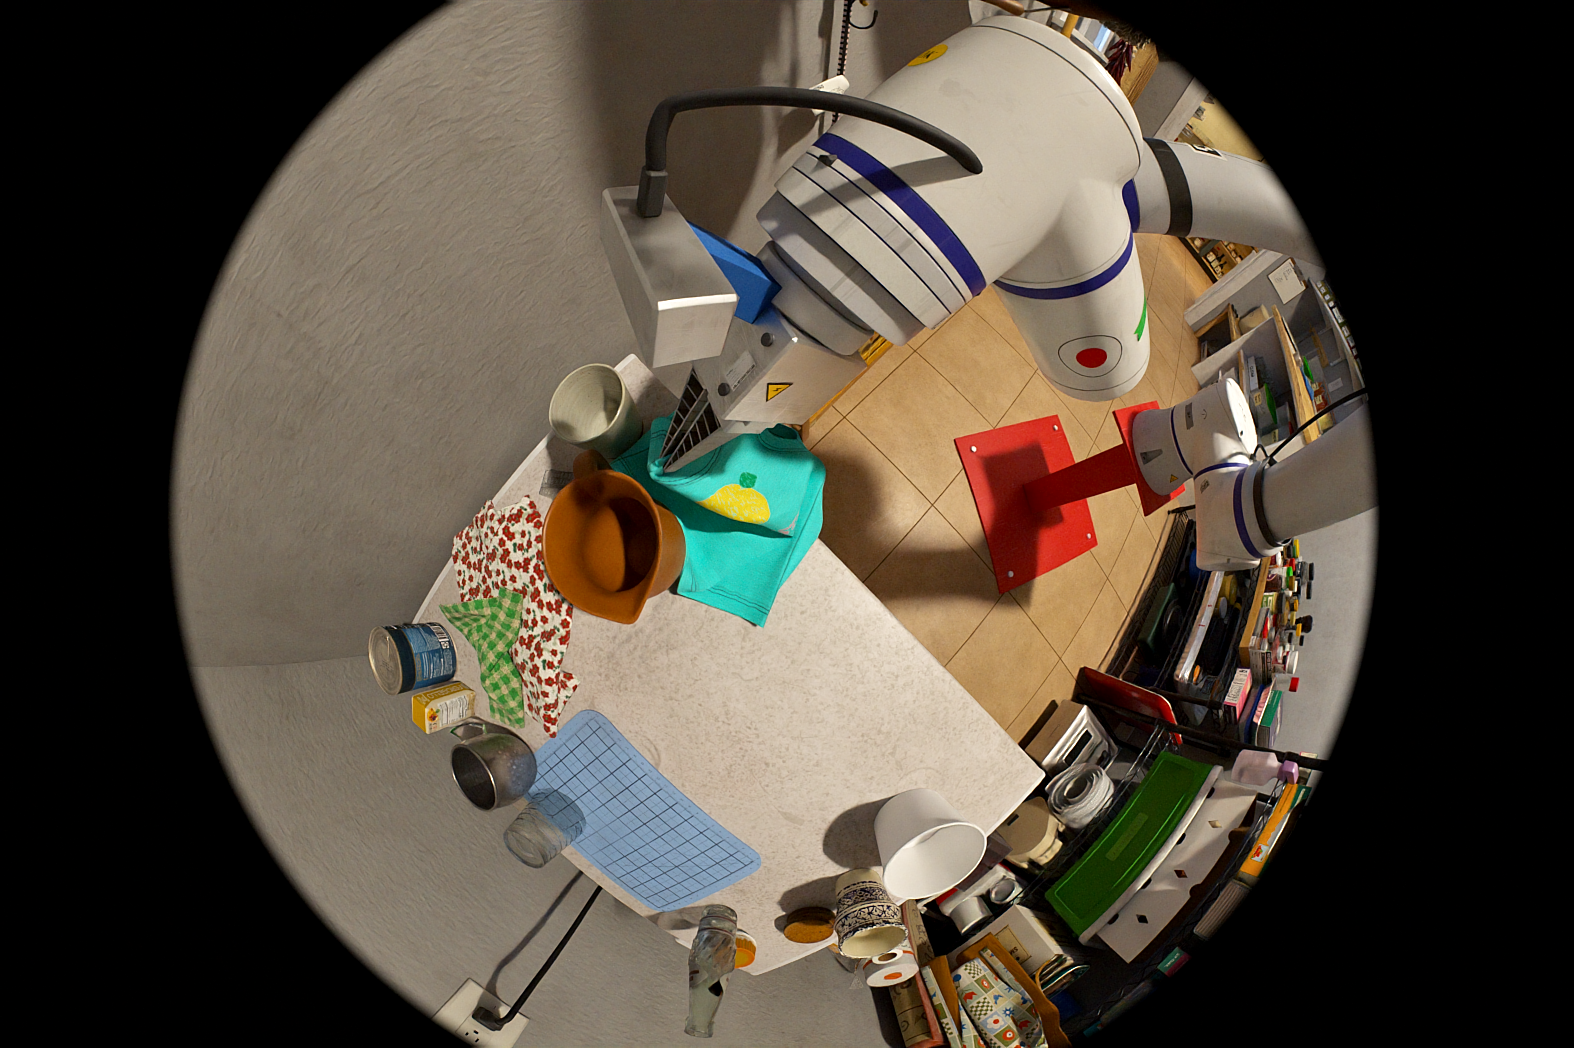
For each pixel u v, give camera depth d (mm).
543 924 230
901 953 371
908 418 1132
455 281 195
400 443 249
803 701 374
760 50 165
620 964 239
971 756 359
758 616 376
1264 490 202
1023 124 56
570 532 292
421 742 332
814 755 364
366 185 62
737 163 307
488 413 339
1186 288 1352
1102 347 139
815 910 314
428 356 223
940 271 109
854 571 1065
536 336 322
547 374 377
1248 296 625
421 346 209
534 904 254
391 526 292
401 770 259
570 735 363
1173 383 1187
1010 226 90
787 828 349
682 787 358
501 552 379
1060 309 130
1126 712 715
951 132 69
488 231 185
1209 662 542
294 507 144
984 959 340
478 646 350
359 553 257
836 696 375
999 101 53
